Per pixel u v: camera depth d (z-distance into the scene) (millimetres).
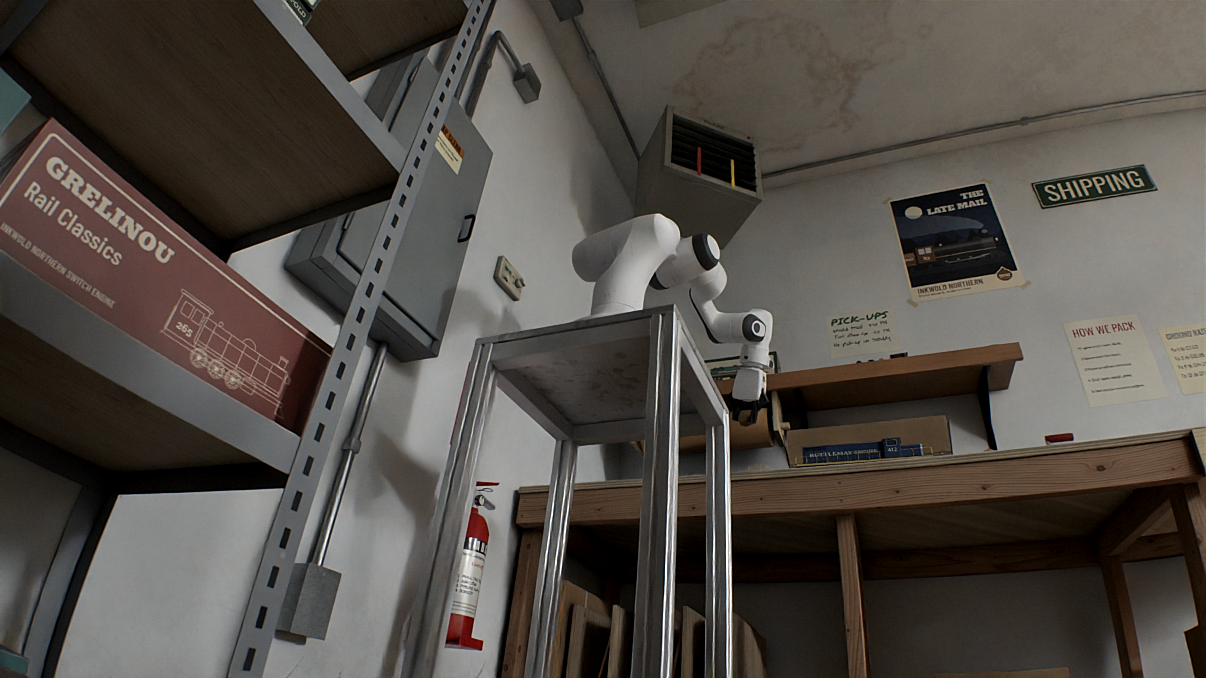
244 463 683
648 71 2618
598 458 2424
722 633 1017
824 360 2504
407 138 1370
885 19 2300
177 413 491
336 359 667
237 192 912
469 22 1033
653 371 923
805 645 1990
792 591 2097
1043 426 2027
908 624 1896
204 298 575
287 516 579
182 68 719
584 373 1164
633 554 2302
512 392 1174
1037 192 2487
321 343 715
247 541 996
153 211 530
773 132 2828
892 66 2470
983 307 2339
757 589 2147
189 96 758
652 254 1287
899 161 2879
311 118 783
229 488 671
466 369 1671
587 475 2307
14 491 675
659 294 3046
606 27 2459
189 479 713
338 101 719
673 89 2683
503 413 1816
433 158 1455
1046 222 2406
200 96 757
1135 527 1434
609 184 3001
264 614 536
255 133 809
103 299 479
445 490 962
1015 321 2257
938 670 1792
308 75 726
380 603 1260
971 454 1354
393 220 787
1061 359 2112
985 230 2504
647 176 2532
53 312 405
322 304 1230
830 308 2618
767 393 2318
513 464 1830
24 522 680
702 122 2534
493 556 1669
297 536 586
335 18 1098
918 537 1856
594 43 2526
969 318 2341
